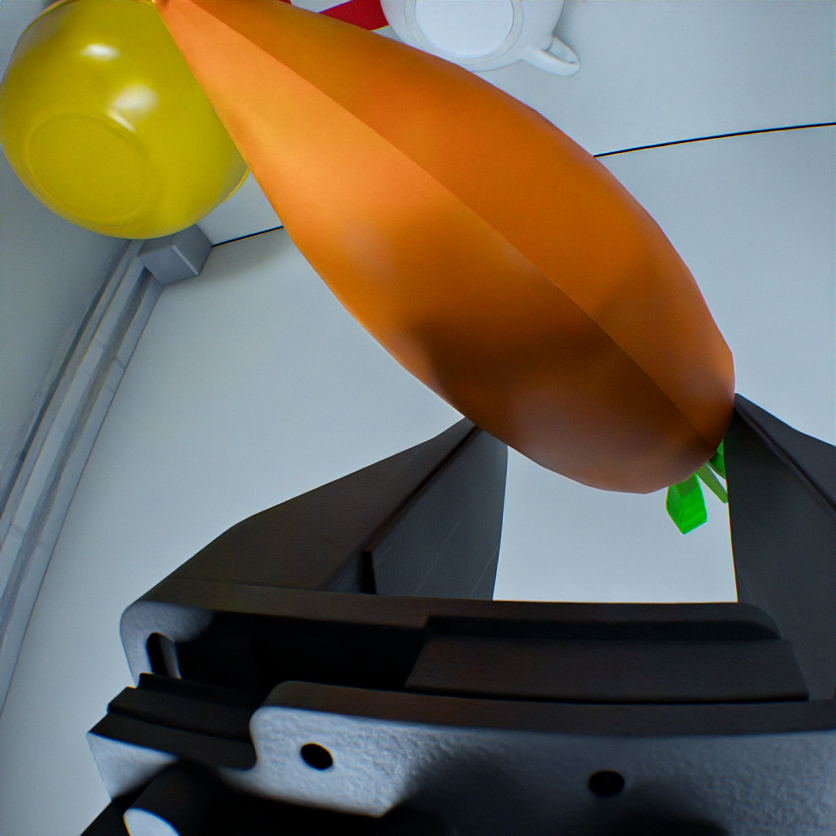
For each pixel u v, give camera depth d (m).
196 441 0.417
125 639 0.064
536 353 0.084
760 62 0.334
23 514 0.399
